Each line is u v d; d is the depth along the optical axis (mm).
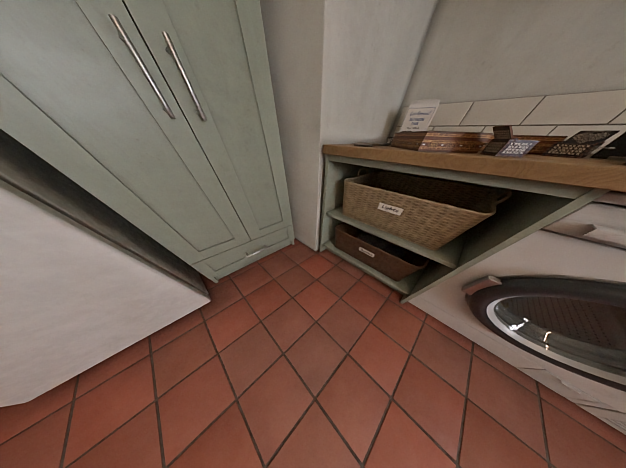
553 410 505
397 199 535
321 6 345
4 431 439
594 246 302
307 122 548
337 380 551
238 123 495
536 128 544
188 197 525
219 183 559
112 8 269
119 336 535
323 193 738
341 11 367
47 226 294
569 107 485
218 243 721
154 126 383
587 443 451
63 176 418
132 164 396
